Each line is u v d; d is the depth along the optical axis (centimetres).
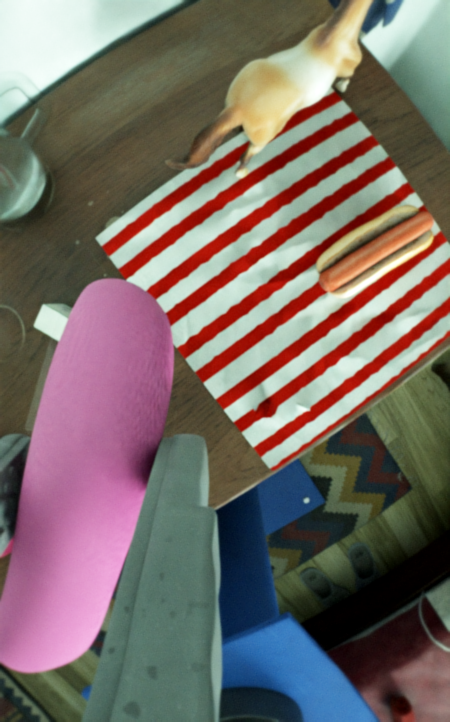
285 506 129.8
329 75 25.4
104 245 37.5
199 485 8.3
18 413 39.6
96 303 10.8
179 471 8.5
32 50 29.6
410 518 133.4
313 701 42.9
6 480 8.5
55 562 8.1
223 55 35.4
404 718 78.7
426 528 134.1
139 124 36.3
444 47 74.1
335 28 22.6
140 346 10.3
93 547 8.4
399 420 128.8
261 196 37.2
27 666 8.9
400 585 105.1
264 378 39.2
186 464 8.8
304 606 137.4
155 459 9.1
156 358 10.6
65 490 8.2
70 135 36.3
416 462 130.7
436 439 129.9
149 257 37.7
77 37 31.6
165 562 5.6
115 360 9.5
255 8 34.5
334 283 34.4
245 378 39.1
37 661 8.8
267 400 39.2
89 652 140.5
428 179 37.1
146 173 36.9
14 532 8.4
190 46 35.2
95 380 9.1
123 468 8.9
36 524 8.1
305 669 42.0
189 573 5.4
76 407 8.7
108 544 8.7
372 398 39.6
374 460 129.8
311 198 37.3
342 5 21.7
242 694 41.0
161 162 36.8
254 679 42.1
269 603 64.7
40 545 8.0
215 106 36.1
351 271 34.4
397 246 34.4
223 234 37.6
